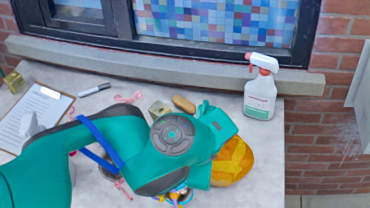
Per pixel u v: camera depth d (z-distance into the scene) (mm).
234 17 1104
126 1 1054
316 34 1054
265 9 1082
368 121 993
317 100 1205
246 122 1062
